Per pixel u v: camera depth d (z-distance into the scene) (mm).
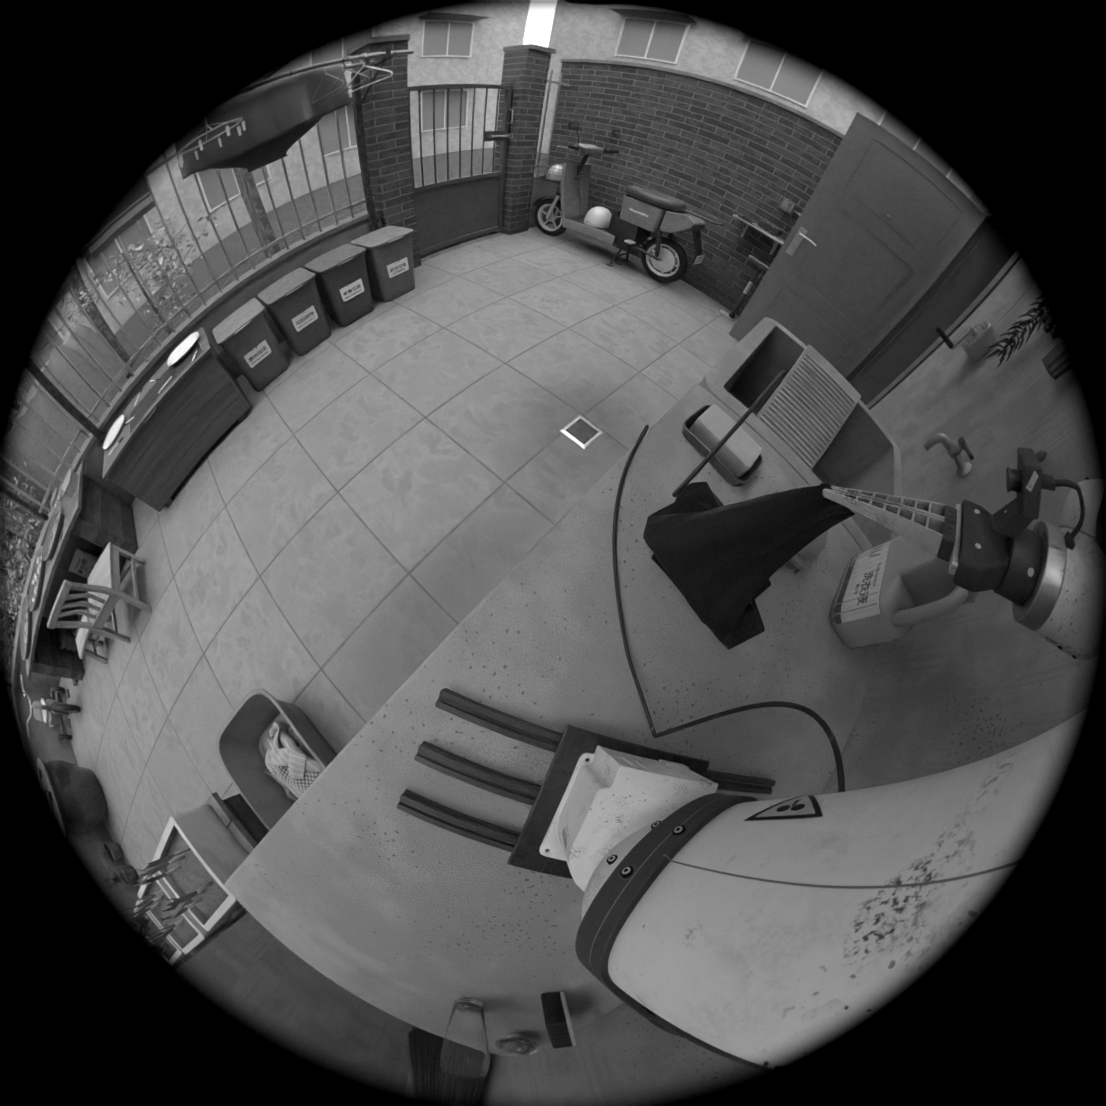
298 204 2958
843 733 357
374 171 898
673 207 1336
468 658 344
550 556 388
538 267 1891
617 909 55
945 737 180
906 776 206
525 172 1516
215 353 956
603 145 1288
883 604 308
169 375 731
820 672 383
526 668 348
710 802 84
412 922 225
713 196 1292
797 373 683
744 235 1431
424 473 1275
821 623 407
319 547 1134
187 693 834
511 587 373
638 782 232
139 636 826
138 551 945
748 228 1361
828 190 579
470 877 262
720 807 78
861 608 345
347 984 142
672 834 73
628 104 820
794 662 384
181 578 977
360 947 188
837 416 670
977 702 154
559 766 296
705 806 82
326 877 227
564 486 1326
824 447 702
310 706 954
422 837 273
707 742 341
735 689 365
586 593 380
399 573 1148
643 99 730
